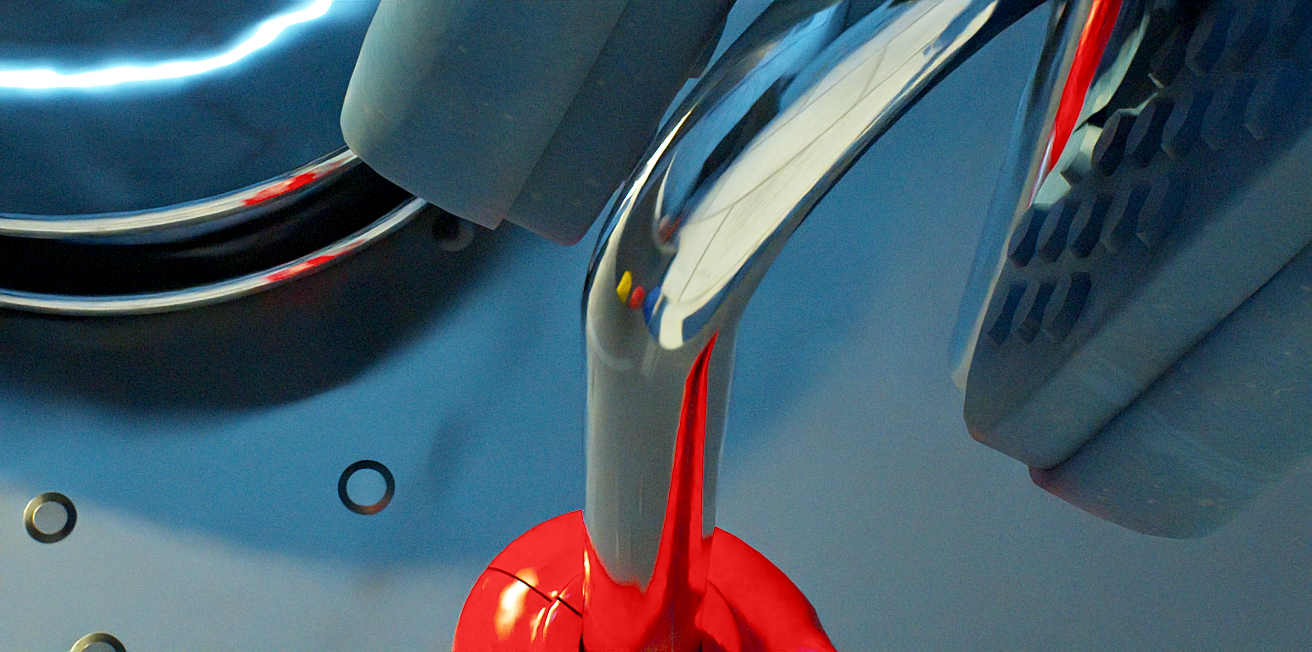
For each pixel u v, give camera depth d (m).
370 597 0.205
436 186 0.119
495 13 0.109
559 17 0.107
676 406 0.112
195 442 0.210
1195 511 0.119
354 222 0.213
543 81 0.110
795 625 0.155
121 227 0.199
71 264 0.212
